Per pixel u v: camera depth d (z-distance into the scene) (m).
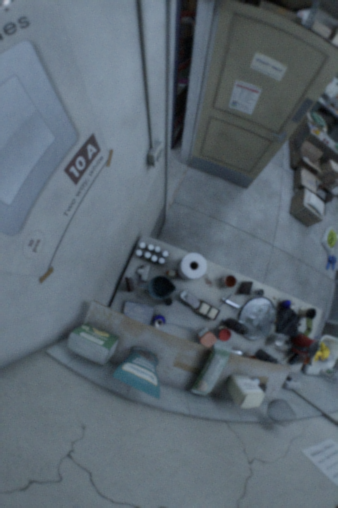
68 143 0.249
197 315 0.986
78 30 0.082
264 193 2.050
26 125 0.148
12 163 0.162
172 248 1.058
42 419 0.167
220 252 1.912
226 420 0.341
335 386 0.582
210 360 0.469
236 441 0.244
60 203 0.311
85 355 0.404
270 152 1.319
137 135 0.483
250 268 1.875
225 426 0.315
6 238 0.205
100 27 0.101
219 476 0.124
